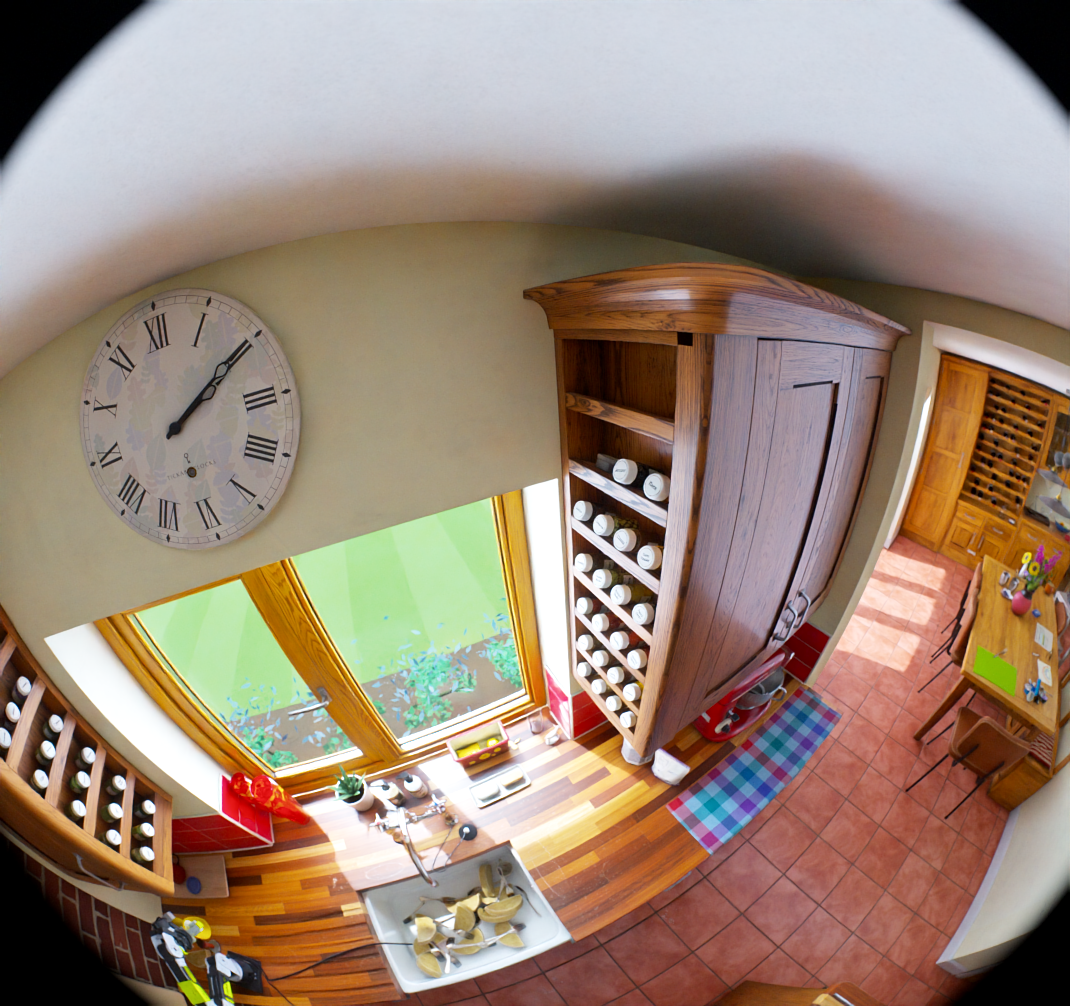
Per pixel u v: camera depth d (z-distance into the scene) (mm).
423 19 74
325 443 528
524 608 1139
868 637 2401
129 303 270
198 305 324
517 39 103
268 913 488
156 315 290
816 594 1076
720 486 482
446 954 606
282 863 689
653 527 699
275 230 321
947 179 127
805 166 229
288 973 301
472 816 987
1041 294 203
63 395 236
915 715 1634
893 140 121
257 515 476
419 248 481
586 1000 648
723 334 382
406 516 645
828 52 64
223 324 356
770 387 466
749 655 899
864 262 552
